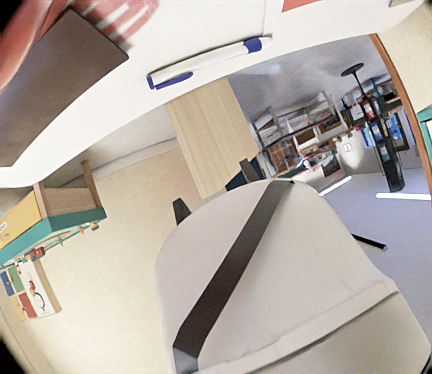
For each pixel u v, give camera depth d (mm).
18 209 1018
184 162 2552
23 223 1019
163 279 73
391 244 3588
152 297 2098
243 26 178
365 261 57
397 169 2683
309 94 3404
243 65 259
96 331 1887
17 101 102
